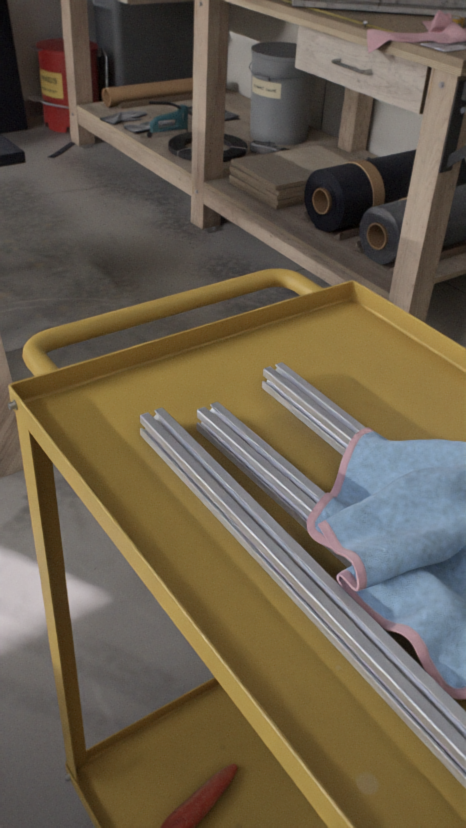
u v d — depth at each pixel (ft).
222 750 4.099
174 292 8.973
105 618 5.264
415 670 1.749
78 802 4.272
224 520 2.177
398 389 2.785
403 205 8.136
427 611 1.845
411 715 1.730
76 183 11.476
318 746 1.680
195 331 2.895
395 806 1.585
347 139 11.201
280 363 2.727
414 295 7.592
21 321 8.279
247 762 4.054
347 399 2.719
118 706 4.747
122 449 2.437
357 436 2.402
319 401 2.587
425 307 7.804
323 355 2.939
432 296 9.237
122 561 5.677
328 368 2.870
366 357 2.945
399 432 2.584
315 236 8.841
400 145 10.934
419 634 1.798
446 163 6.822
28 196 10.990
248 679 1.803
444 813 1.579
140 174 11.909
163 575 2.038
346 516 2.066
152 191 11.387
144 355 2.811
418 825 1.557
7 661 4.956
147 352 2.812
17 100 12.983
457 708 1.678
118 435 2.492
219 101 9.528
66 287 8.929
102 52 13.459
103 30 13.175
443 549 1.988
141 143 11.068
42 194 11.075
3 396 6.175
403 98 6.905
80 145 12.772
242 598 1.992
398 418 2.646
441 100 6.577
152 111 12.319
